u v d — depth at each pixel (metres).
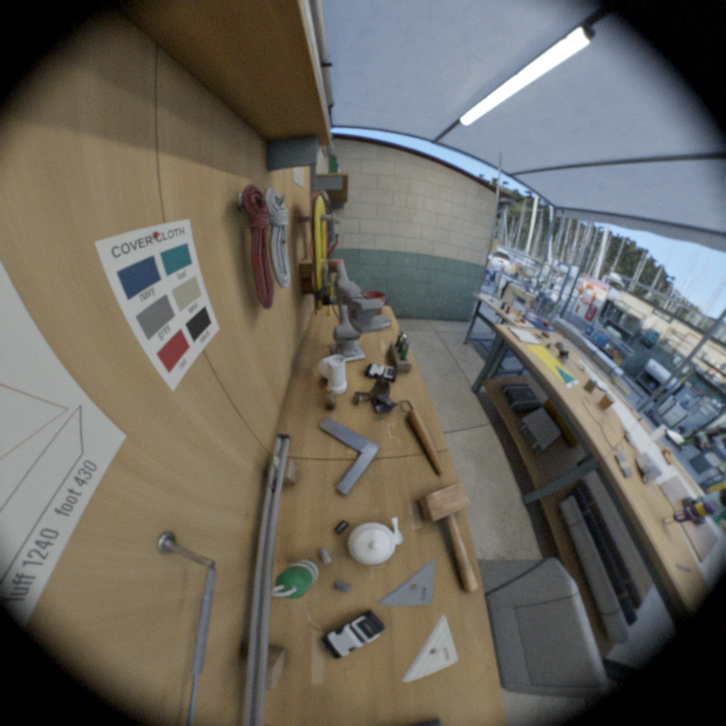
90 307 0.060
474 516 0.812
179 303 0.186
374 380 0.760
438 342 2.560
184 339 0.202
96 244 0.051
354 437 0.543
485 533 0.687
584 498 0.418
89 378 0.061
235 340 0.350
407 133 1.298
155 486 0.108
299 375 0.774
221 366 0.299
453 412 1.592
